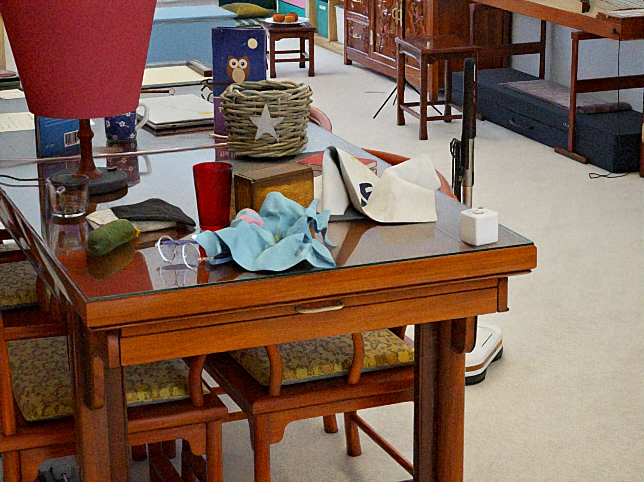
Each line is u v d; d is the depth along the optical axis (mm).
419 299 2884
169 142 3769
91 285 2697
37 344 3428
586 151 7000
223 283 2695
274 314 2776
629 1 7076
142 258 2850
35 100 3205
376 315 2860
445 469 3246
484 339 4541
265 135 3498
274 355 3211
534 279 5378
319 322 2820
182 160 3588
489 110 7849
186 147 3666
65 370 3279
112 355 2688
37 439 3066
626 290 5254
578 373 4523
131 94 3233
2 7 3156
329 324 2828
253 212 2818
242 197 2980
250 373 3311
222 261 2781
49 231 3025
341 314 2832
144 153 3659
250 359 3343
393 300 2867
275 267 2742
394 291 2831
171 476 3650
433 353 3187
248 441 4075
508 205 6317
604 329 4883
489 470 3892
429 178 3186
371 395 3321
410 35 8548
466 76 4336
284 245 2763
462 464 3259
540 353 4683
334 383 3307
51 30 3098
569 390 4397
